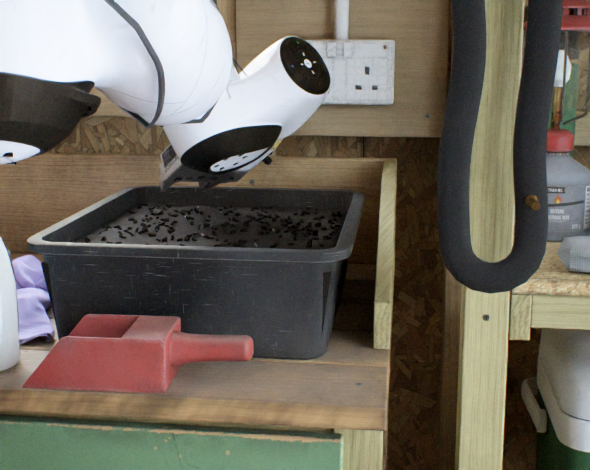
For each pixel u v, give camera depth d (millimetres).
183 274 932
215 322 942
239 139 949
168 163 1146
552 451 1113
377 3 1287
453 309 1319
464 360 924
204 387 868
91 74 619
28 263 1259
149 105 691
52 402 862
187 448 869
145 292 943
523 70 837
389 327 970
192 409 845
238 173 1182
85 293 952
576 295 898
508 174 886
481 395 929
